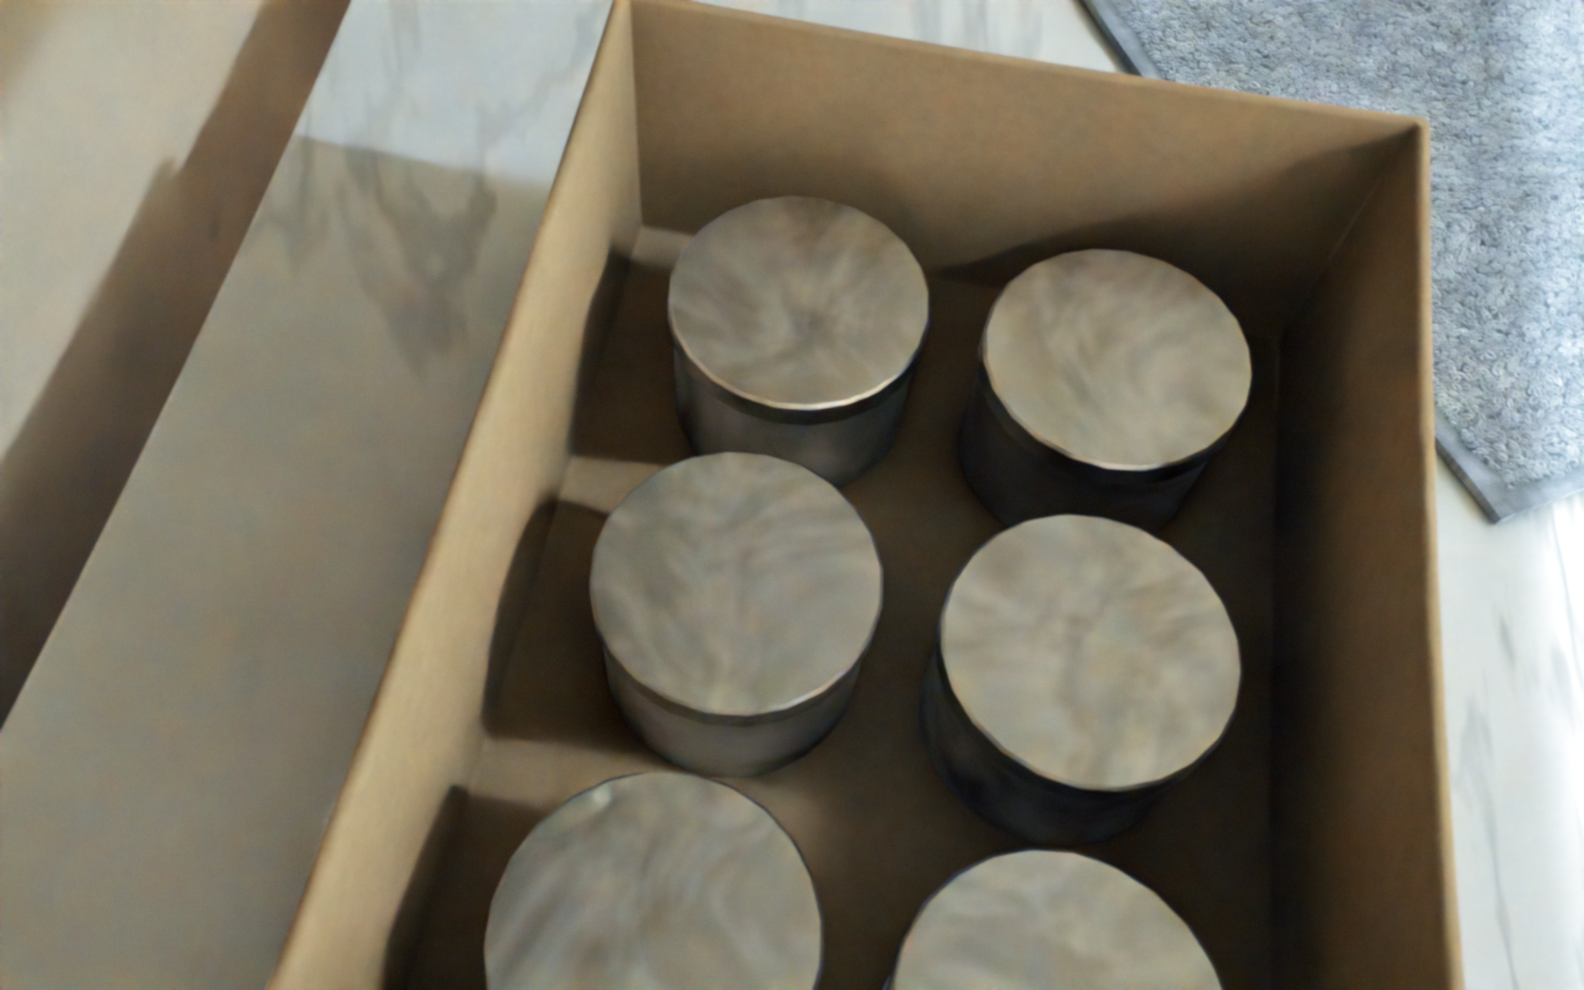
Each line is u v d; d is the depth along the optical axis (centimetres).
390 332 47.0
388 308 47.5
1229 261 45.5
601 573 37.1
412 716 32.5
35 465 48.9
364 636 41.9
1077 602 37.4
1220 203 43.5
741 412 40.7
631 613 36.6
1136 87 40.3
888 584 43.1
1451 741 42.1
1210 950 38.5
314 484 44.2
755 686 35.8
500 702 40.7
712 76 42.8
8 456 47.4
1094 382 40.7
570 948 32.6
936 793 40.1
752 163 45.6
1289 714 40.3
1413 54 54.6
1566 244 50.3
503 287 48.1
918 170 44.5
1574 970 39.3
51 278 47.8
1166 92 40.3
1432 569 33.3
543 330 37.9
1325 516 40.4
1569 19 55.5
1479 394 47.4
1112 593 37.6
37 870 38.5
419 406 45.8
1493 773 41.8
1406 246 38.5
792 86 42.5
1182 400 40.6
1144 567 38.0
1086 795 35.5
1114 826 38.7
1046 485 41.5
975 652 36.6
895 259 42.5
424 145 50.9
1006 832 39.7
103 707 40.6
